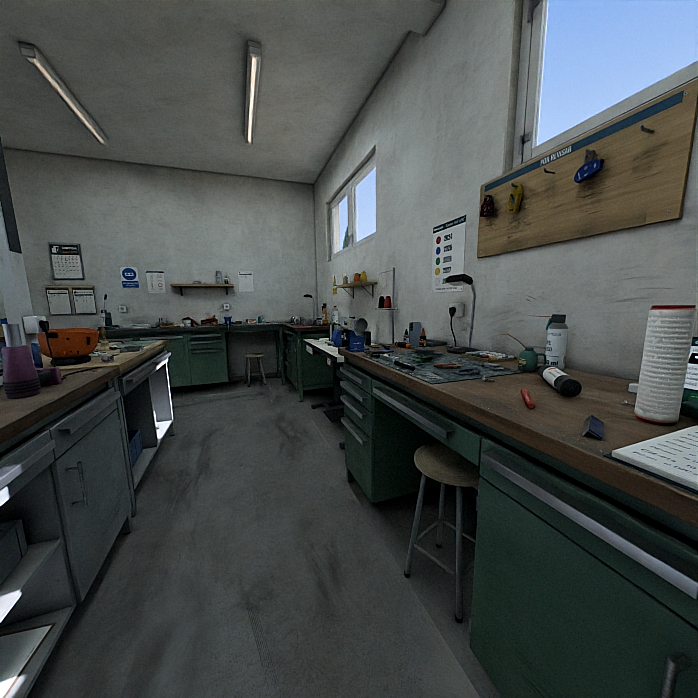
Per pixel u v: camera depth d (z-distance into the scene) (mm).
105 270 3862
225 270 4336
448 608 1142
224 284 4197
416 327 1782
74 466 1059
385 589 1222
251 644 1033
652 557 435
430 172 1921
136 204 3870
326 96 2643
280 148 3512
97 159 3674
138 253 3954
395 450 1537
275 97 2644
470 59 1550
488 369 1169
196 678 942
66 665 982
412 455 1578
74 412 1089
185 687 920
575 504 547
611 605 521
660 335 616
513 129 1404
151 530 1568
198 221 4132
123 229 3863
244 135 3185
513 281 1402
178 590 1234
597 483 554
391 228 2441
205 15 1885
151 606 1170
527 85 1336
